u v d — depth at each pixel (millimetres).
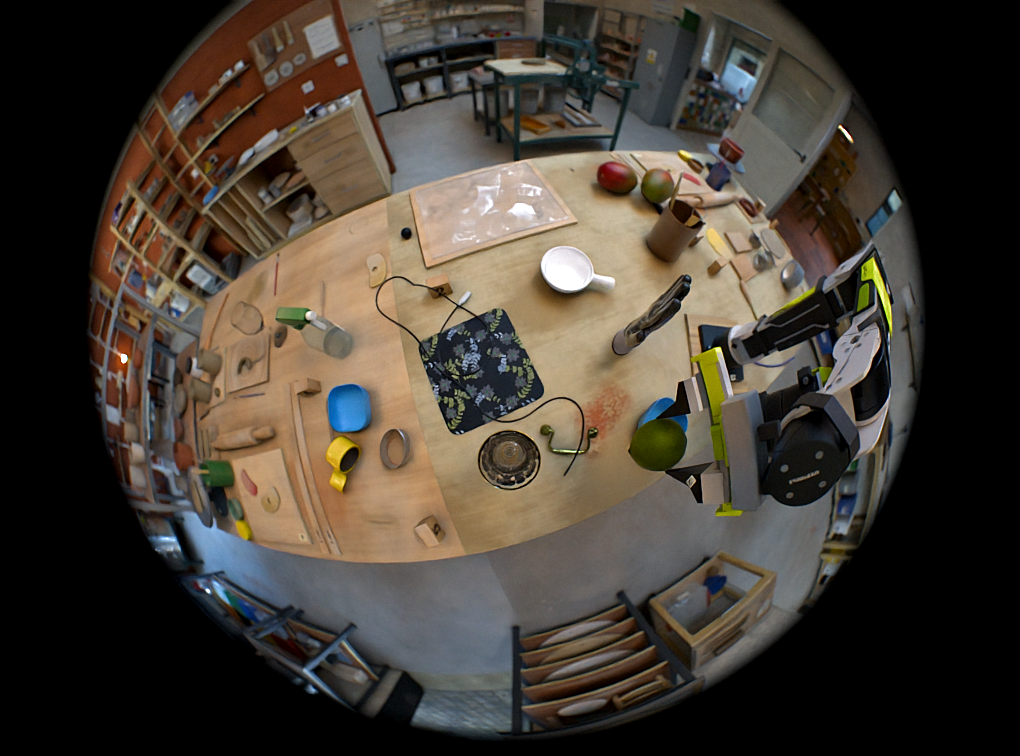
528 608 747
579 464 425
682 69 1551
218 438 363
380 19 1427
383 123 2529
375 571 818
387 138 2303
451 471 425
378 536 361
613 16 1743
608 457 426
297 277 613
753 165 1482
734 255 614
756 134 1236
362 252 631
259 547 706
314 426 451
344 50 796
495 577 846
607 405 467
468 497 405
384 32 1654
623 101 1468
